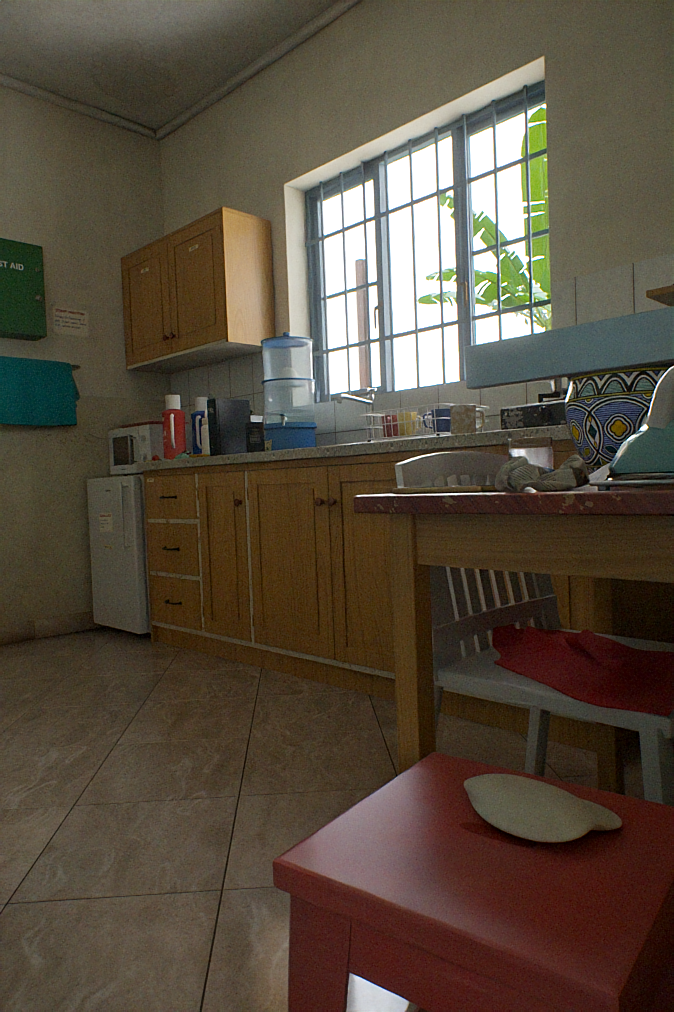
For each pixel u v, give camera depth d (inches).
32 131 147.05
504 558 38.79
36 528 147.49
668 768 38.44
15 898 53.33
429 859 23.74
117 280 160.46
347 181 135.32
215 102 152.25
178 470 129.54
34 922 50.28
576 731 78.03
